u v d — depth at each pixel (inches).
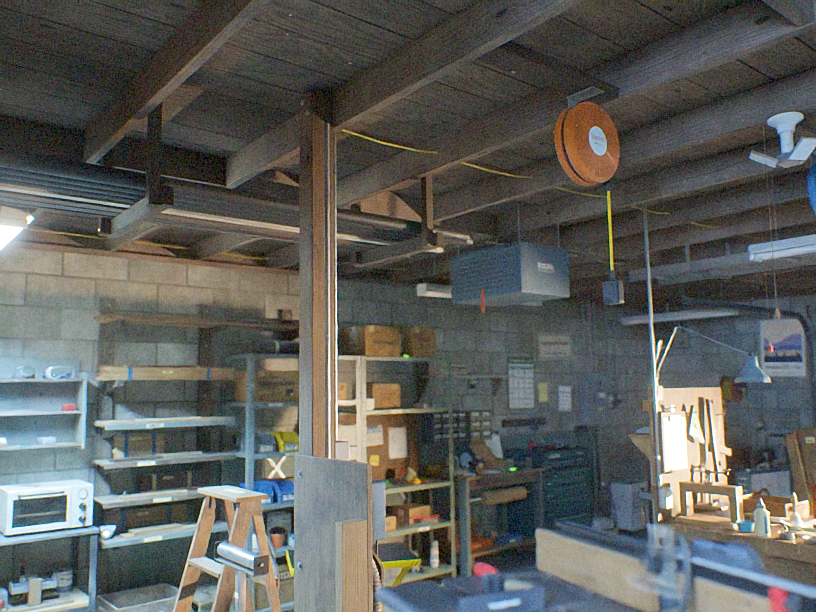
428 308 250.23
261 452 185.46
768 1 68.38
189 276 195.95
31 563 165.06
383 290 238.32
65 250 176.52
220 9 72.68
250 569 98.90
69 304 175.73
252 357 185.51
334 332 97.98
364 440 205.33
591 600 38.13
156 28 82.15
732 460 290.81
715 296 302.04
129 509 176.52
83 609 155.70
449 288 192.26
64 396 171.99
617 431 313.32
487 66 93.20
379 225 118.05
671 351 330.33
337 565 78.77
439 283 261.96
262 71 93.63
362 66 92.62
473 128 111.77
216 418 182.32
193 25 78.49
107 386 174.31
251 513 116.22
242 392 193.14
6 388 164.36
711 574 32.66
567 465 258.27
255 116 108.94
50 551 167.79
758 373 134.99
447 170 137.46
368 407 211.08
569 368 296.49
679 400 150.32
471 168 136.43
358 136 118.23
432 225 122.66
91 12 78.49
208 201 101.91
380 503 82.75
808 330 280.22
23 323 168.85
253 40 85.31
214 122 111.12
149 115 93.51
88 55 88.44
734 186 151.40
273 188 135.33
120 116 98.77
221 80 96.13
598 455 303.16
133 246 193.09
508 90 100.84
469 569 220.90
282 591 186.53
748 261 176.19
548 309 291.61
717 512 146.11
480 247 211.67
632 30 84.23
